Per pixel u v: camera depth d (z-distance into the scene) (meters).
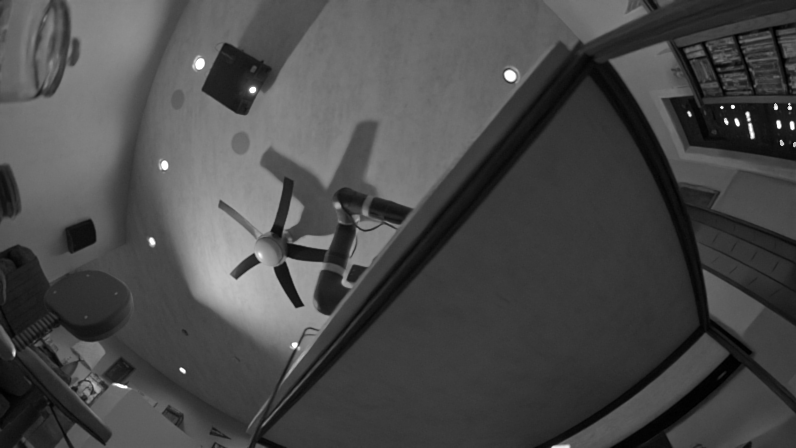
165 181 1.884
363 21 1.370
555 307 0.507
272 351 2.869
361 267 1.120
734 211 0.845
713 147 1.009
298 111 1.677
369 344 0.558
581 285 0.480
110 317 0.439
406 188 1.952
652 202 0.387
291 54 1.467
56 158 0.854
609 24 0.977
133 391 0.913
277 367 3.022
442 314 0.514
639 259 0.449
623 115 0.309
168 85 1.464
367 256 2.224
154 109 1.548
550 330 0.539
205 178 1.893
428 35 1.419
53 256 1.124
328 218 2.071
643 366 0.652
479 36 1.402
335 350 0.525
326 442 0.857
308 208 2.032
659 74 0.978
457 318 0.518
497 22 1.337
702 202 1.102
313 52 1.471
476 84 1.576
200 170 1.856
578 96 0.316
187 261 2.301
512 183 0.391
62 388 0.260
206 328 2.774
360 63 1.523
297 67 1.519
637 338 0.574
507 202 0.406
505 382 0.630
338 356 0.534
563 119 0.337
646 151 0.331
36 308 0.679
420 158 1.844
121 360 3.030
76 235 1.305
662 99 1.127
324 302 0.878
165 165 1.822
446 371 0.601
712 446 0.461
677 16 0.100
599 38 0.226
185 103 1.565
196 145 1.750
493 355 0.574
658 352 0.621
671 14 0.103
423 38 1.432
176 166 1.824
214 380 3.390
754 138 0.616
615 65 1.261
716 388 0.603
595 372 0.637
